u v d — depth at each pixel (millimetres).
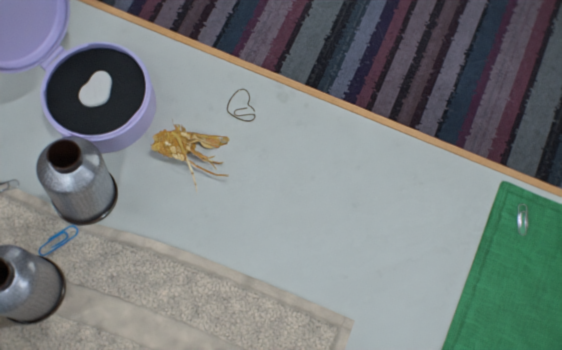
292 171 520
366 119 536
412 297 494
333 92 1354
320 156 525
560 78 1384
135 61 517
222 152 523
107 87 506
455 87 1368
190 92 537
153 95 520
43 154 450
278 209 511
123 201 508
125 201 508
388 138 532
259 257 499
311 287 493
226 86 540
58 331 472
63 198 451
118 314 477
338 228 508
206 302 483
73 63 514
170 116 530
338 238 505
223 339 475
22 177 510
